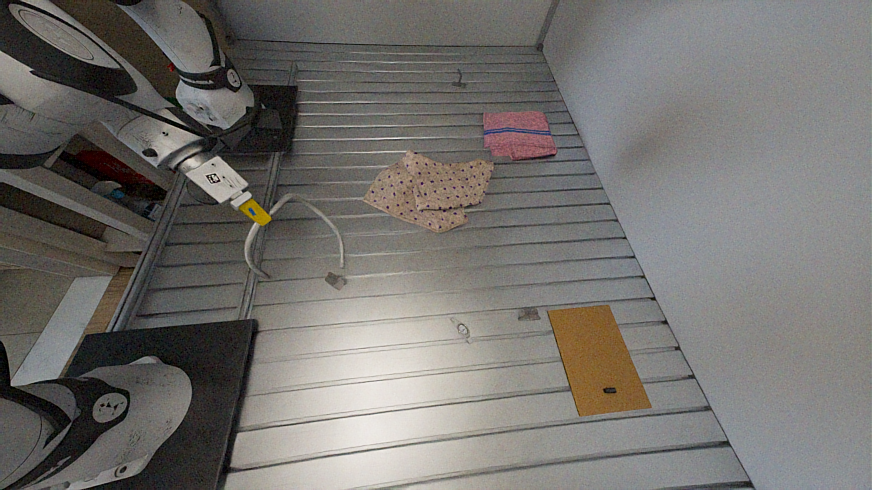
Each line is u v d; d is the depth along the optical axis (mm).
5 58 242
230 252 599
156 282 561
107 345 483
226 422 442
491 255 635
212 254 594
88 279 1246
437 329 552
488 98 891
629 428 496
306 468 443
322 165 724
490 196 713
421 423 478
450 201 667
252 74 866
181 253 591
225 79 631
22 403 295
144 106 342
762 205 429
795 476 425
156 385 419
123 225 956
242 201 417
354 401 487
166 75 1422
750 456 473
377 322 562
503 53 1009
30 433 294
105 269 1222
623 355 549
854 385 364
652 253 612
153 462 418
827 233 372
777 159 411
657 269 603
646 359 552
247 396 482
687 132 527
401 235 644
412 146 776
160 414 412
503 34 996
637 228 647
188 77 606
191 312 550
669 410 525
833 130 365
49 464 312
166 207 619
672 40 550
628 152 660
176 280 565
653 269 613
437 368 519
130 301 523
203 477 413
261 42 941
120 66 315
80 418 327
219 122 707
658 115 582
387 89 880
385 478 443
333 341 530
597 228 688
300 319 544
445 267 614
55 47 259
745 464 481
